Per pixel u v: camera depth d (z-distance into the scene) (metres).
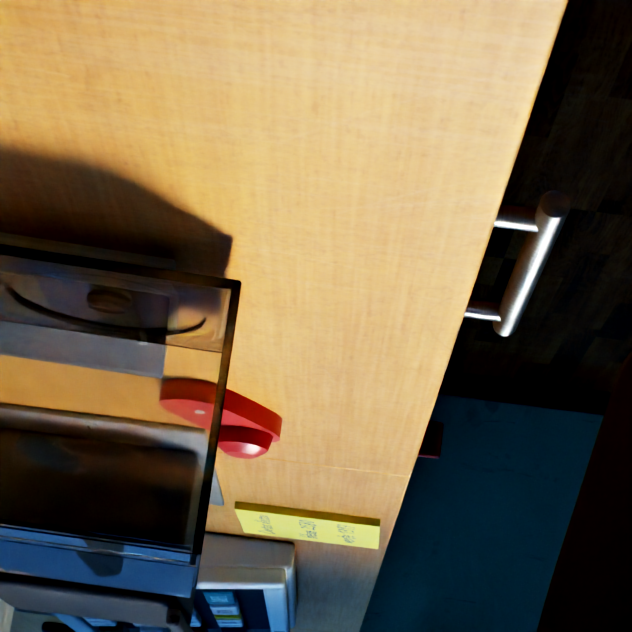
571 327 3.615
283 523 0.883
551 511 4.015
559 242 3.109
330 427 0.663
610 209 2.914
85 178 0.422
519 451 4.057
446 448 4.056
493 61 0.328
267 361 0.576
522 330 3.684
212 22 0.327
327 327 0.525
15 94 0.375
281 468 0.758
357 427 0.657
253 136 0.381
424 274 0.462
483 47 0.323
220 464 0.768
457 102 0.349
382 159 0.385
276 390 0.615
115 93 0.368
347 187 0.405
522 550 3.988
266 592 0.991
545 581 3.967
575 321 3.570
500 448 4.058
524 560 3.981
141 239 0.464
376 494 0.790
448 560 3.978
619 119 2.548
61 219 0.456
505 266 3.281
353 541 0.912
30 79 0.366
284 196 0.416
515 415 4.082
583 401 4.083
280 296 0.500
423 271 0.459
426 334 0.519
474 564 3.976
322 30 0.325
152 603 0.712
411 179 0.394
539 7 0.304
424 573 3.969
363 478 0.756
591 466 0.130
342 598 1.198
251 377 0.601
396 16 0.315
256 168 0.400
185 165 0.405
